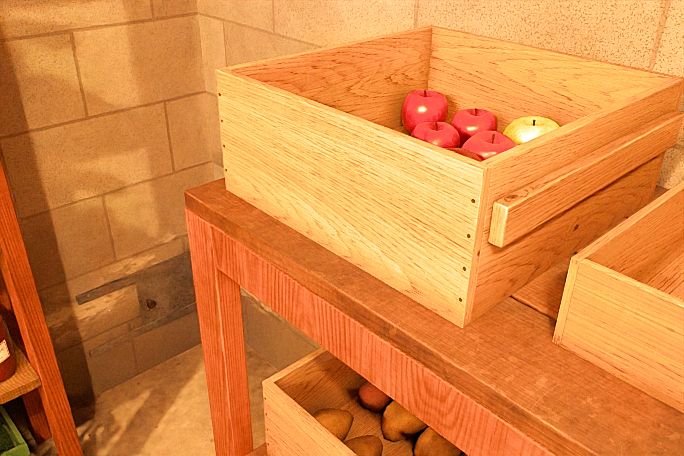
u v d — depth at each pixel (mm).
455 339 559
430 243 566
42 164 1450
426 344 552
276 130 689
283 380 948
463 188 515
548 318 587
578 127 582
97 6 1403
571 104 837
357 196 621
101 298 1692
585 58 805
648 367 493
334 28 1226
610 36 835
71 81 1425
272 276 711
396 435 993
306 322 688
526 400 494
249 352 1976
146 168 1640
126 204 1639
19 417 1656
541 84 860
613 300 497
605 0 825
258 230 727
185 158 1711
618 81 780
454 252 547
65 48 1390
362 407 1088
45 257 1540
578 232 678
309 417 871
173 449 1639
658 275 642
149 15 1493
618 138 655
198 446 1648
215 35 1551
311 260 671
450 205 532
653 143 692
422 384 569
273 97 673
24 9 1305
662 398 493
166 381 1858
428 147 533
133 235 1689
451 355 540
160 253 1771
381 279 637
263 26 1394
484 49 909
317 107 623
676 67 787
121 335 1784
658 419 478
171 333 1910
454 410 547
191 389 1831
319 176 658
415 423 1000
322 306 653
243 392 953
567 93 836
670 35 780
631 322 491
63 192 1510
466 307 561
